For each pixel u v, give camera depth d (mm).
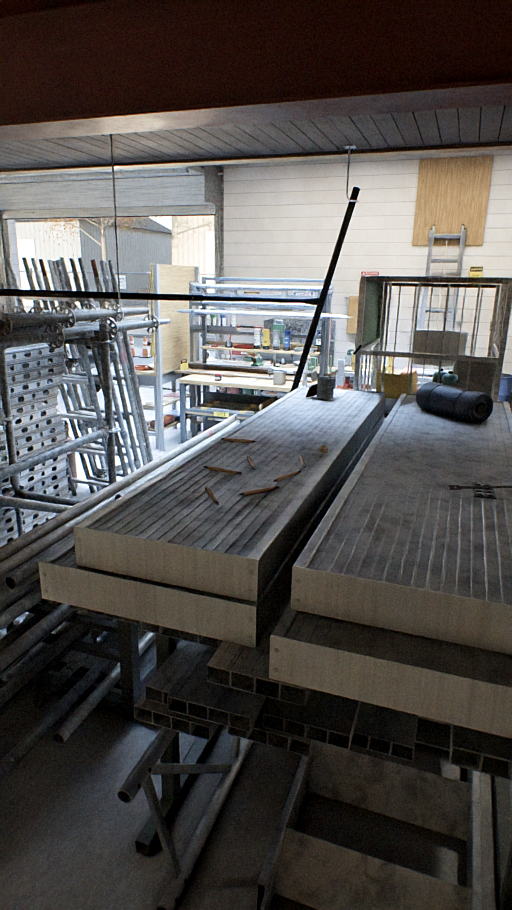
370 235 7501
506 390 7090
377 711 1591
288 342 5761
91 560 1485
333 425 2554
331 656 1189
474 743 1153
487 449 2229
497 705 1096
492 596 1190
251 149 3161
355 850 1741
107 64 1407
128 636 2323
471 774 2025
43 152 3328
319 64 1252
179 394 6717
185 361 6252
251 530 1480
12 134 1557
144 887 1760
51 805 2026
